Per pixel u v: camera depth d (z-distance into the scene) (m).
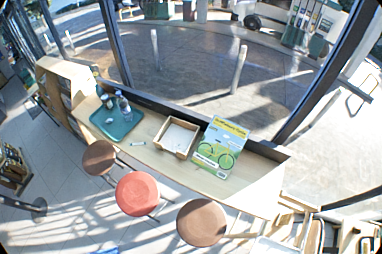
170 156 0.766
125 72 0.927
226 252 1.197
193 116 0.797
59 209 1.315
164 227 1.366
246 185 0.672
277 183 0.669
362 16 0.177
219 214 0.840
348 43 0.254
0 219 0.927
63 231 1.156
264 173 0.707
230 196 0.641
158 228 1.355
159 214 1.452
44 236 1.043
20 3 0.783
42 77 1.454
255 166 0.733
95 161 1.028
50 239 1.044
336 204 0.893
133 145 0.798
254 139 0.713
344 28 0.253
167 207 1.506
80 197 1.466
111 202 1.486
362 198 0.632
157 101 0.862
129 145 0.795
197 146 0.755
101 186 1.593
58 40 1.026
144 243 1.239
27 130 2.043
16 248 0.786
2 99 2.600
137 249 1.189
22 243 0.869
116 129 0.856
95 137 1.414
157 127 0.877
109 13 0.589
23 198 1.263
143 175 0.992
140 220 1.394
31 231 1.021
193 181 0.688
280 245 0.672
